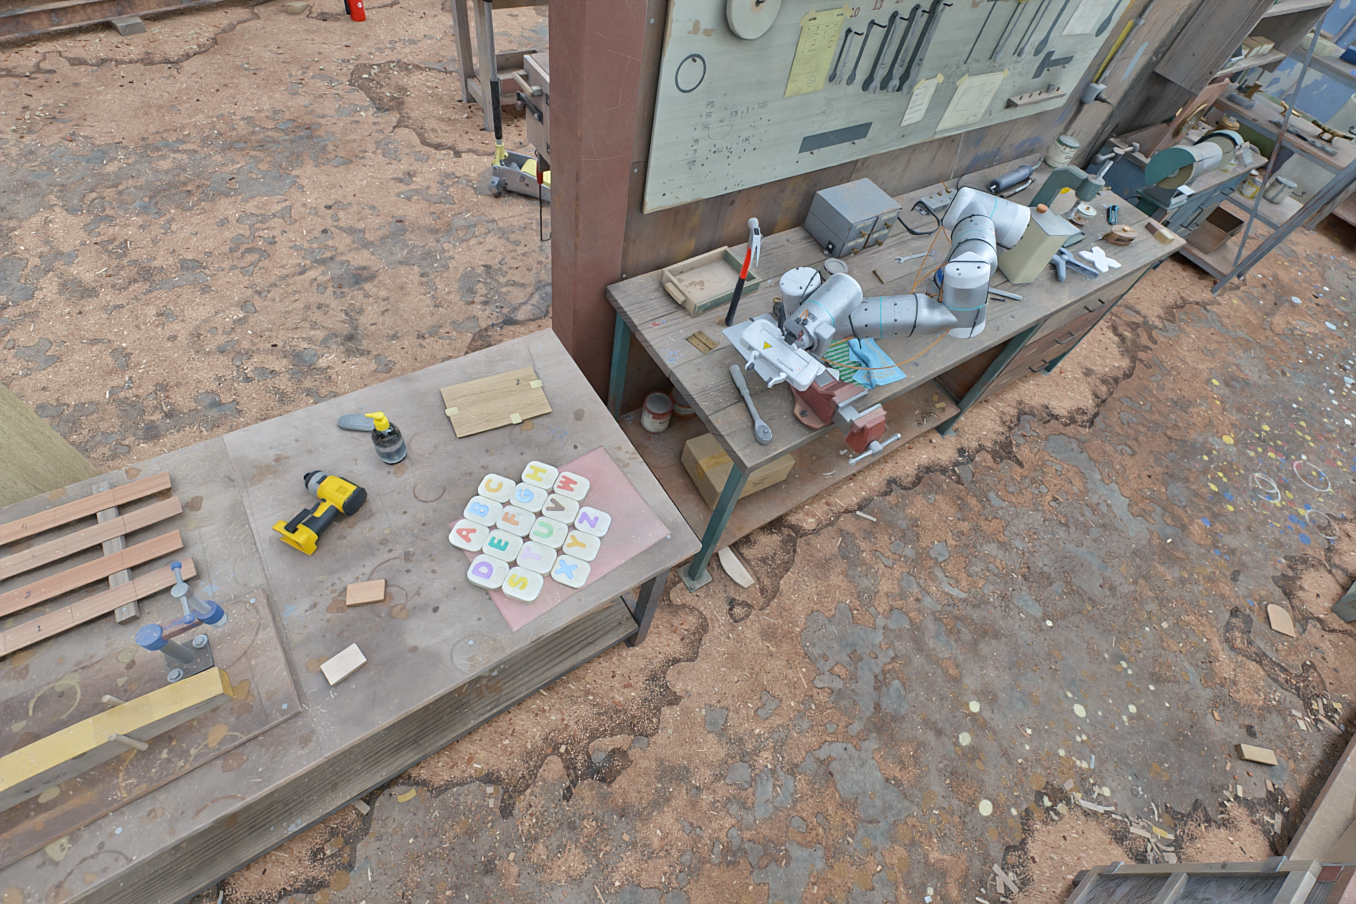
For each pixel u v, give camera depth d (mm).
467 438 1541
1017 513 2689
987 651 2288
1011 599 2434
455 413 1565
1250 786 2146
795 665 2144
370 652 1218
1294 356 3728
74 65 3497
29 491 1759
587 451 1575
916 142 2253
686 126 1600
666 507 1516
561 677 1994
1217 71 2788
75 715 1066
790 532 2453
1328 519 2968
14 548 1224
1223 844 2007
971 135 2479
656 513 1502
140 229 2846
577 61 1313
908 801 1947
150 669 1125
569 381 1699
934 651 2256
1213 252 4031
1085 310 2599
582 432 1607
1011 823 1956
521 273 3078
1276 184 3687
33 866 958
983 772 2034
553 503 1453
